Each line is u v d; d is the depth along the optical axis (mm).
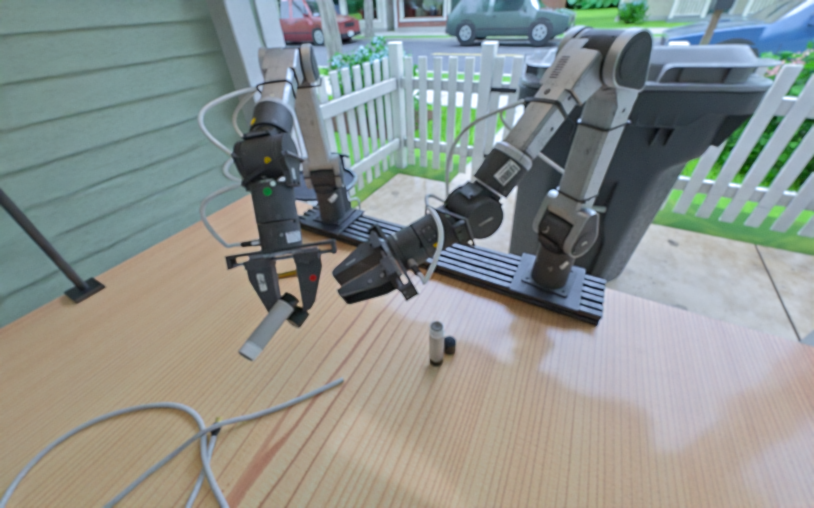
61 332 662
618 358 556
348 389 535
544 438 462
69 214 1143
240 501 420
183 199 1466
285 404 512
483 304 668
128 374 577
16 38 945
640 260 1982
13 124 976
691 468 425
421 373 551
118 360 601
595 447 450
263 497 422
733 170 1993
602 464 433
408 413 499
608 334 596
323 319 656
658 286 1804
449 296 690
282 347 607
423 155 3032
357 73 2353
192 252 862
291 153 432
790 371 523
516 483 421
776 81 1710
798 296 1700
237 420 490
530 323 624
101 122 1155
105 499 428
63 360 607
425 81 2638
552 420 481
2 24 912
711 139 1220
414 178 3045
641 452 442
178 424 502
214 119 1497
